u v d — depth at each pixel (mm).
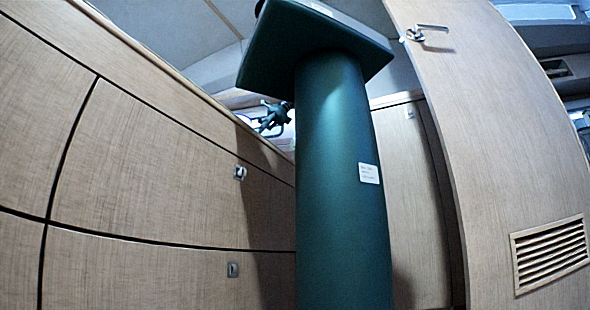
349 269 294
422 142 813
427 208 730
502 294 313
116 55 297
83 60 241
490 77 510
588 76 840
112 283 242
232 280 472
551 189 367
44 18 168
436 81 520
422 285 648
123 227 283
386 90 1457
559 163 385
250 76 537
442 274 629
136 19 1220
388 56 469
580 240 303
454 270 615
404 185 796
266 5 369
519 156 414
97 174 259
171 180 385
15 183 147
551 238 332
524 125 441
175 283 342
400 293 672
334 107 396
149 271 304
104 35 272
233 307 451
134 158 322
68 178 217
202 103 490
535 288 296
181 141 421
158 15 1265
